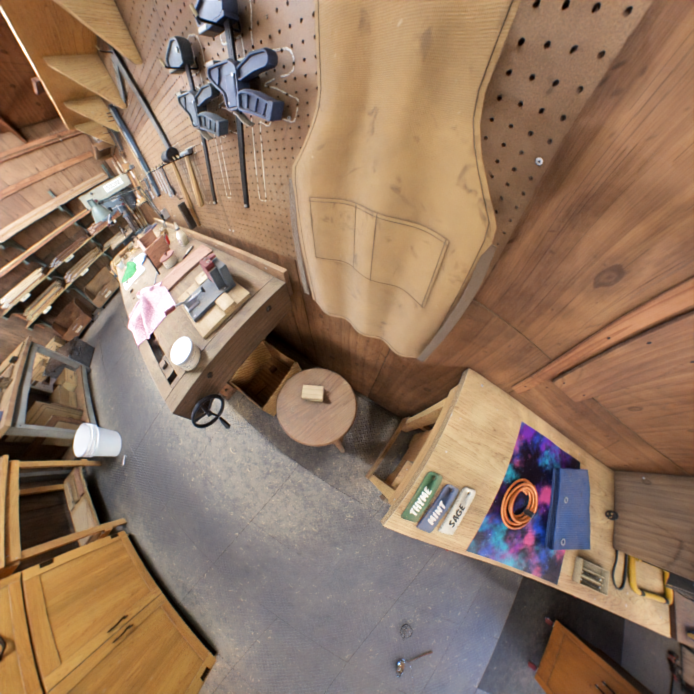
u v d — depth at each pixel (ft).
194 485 3.267
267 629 1.514
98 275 5.651
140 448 3.443
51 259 3.278
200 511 2.936
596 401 0.801
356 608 1.901
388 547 2.774
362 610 1.868
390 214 0.911
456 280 0.966
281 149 0.985
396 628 1.569
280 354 4.313
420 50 0.218
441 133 0.451
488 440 1.420
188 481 3.289
